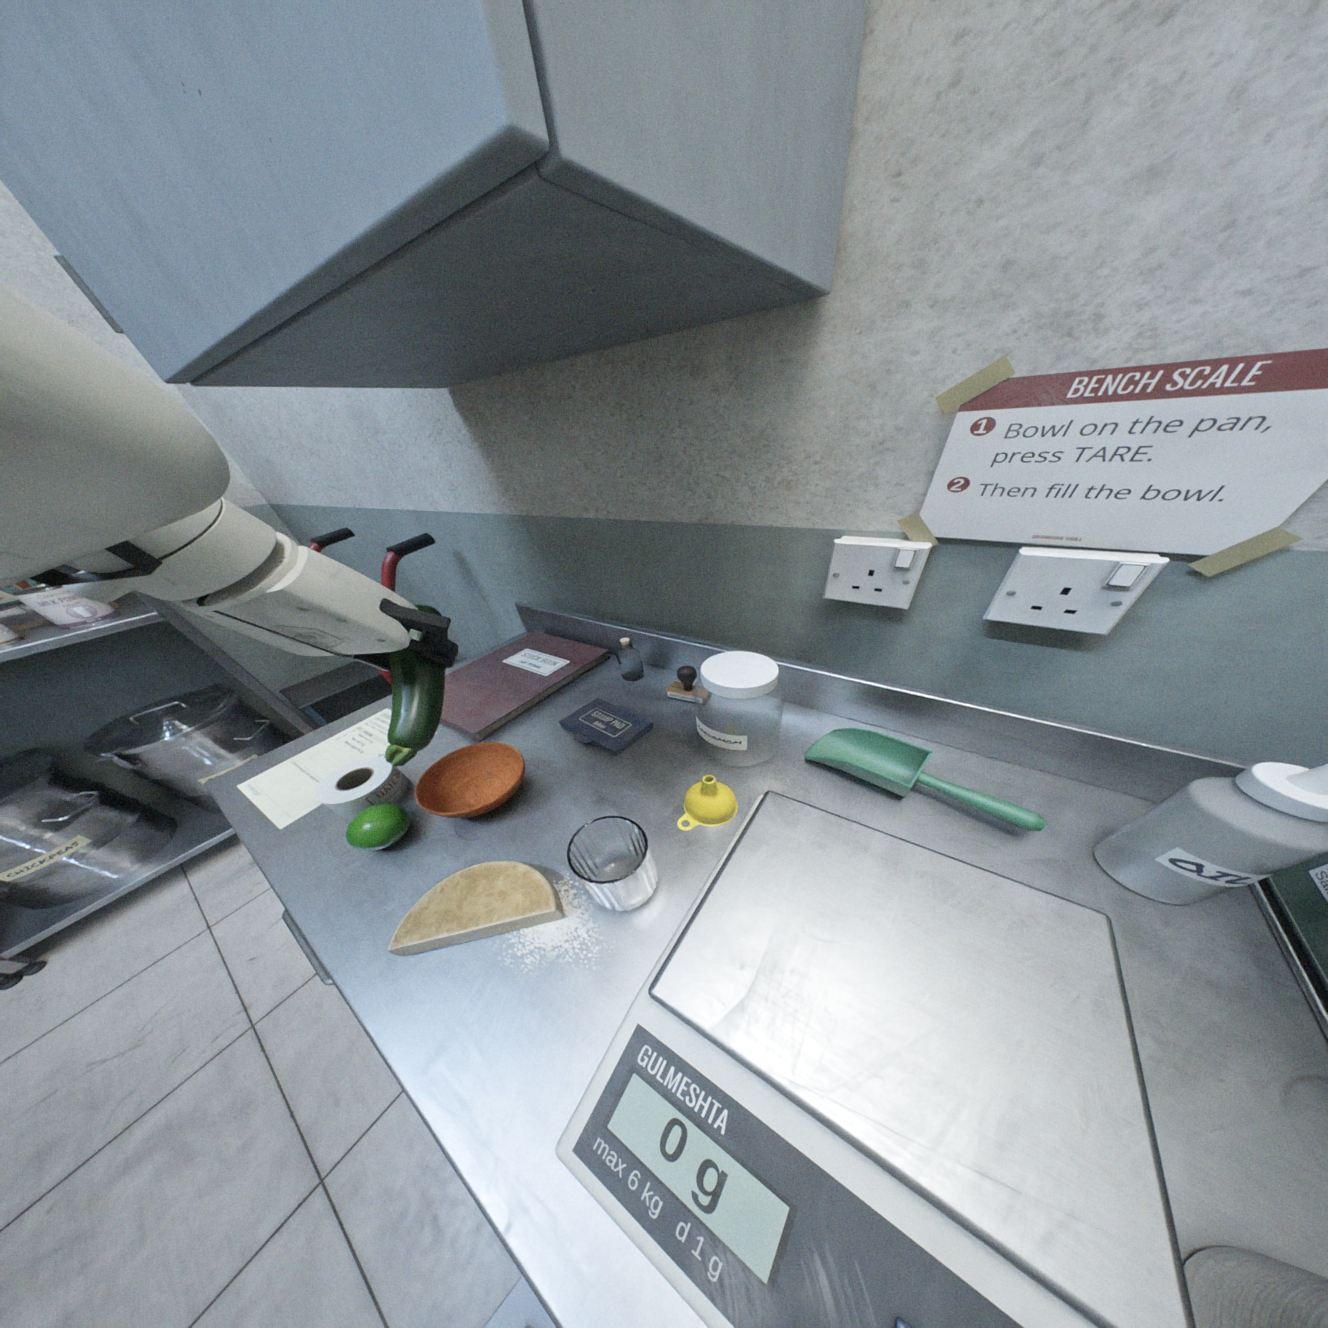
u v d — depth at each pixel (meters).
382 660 0.377
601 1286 0.204
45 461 0.103
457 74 0.121
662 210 0.173
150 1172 0.738
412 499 0.873
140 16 0.164
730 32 0.168
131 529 0.131
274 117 0.161
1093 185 0.234
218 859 1.322
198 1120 0.792
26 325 0.092
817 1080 0.211
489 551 0.842
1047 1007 0.229
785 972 0.253
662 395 0.444
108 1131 0.789
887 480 0.382
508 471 0.654
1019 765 0.469
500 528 0.768
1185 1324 0.149
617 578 0.681
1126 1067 0.206
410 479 0.826
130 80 0.187
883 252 0.293
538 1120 0.256
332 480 1.024
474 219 0.165
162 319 0.322
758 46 0.182
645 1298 0.200
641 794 0.479
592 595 0.749
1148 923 0.321
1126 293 0.251
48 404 0.090
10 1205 0.718
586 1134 0.228
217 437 1.265
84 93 0.208
